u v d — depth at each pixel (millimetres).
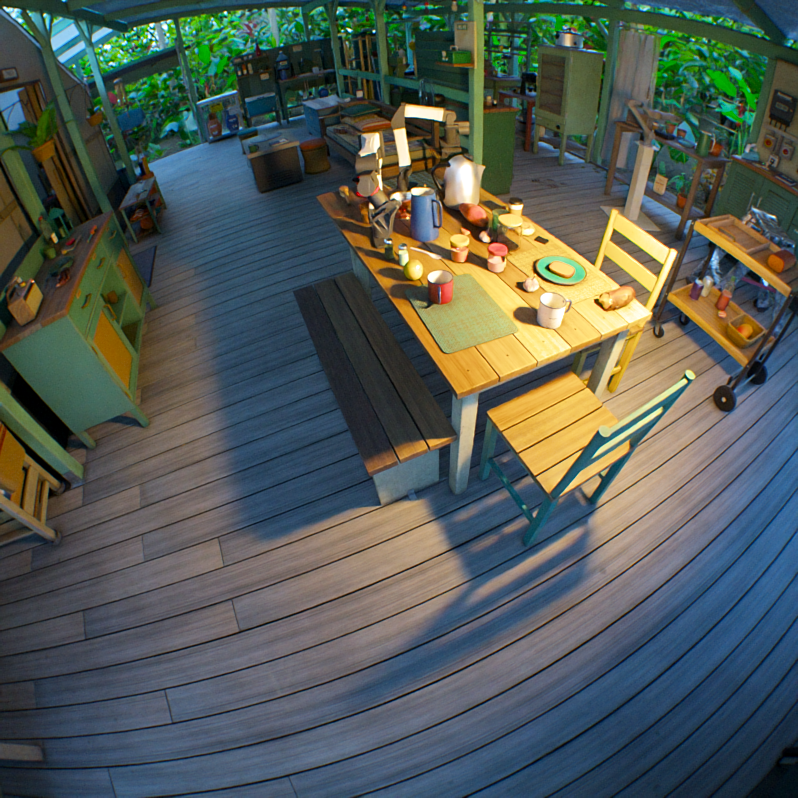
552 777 911
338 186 3960
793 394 1838
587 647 1209
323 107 4781
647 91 3126
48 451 1548
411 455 1298
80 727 959
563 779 900
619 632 1224
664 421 1820
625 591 1324
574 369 1662
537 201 3479
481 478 1695
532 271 1422
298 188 4043
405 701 1147
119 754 920
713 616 1182
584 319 1242
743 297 2468
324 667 1236
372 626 1335
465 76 2761
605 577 1374
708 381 1963
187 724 1055
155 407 2097
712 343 2159
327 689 1181
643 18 2570
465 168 1630
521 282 1385
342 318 1762
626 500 1576
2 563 1413
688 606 1240
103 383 1697
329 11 4427
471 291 1356
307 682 1198
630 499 1577
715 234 1529
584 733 1001
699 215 2920
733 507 1469
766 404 1816
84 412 1740
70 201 2902
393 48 8792
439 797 907
